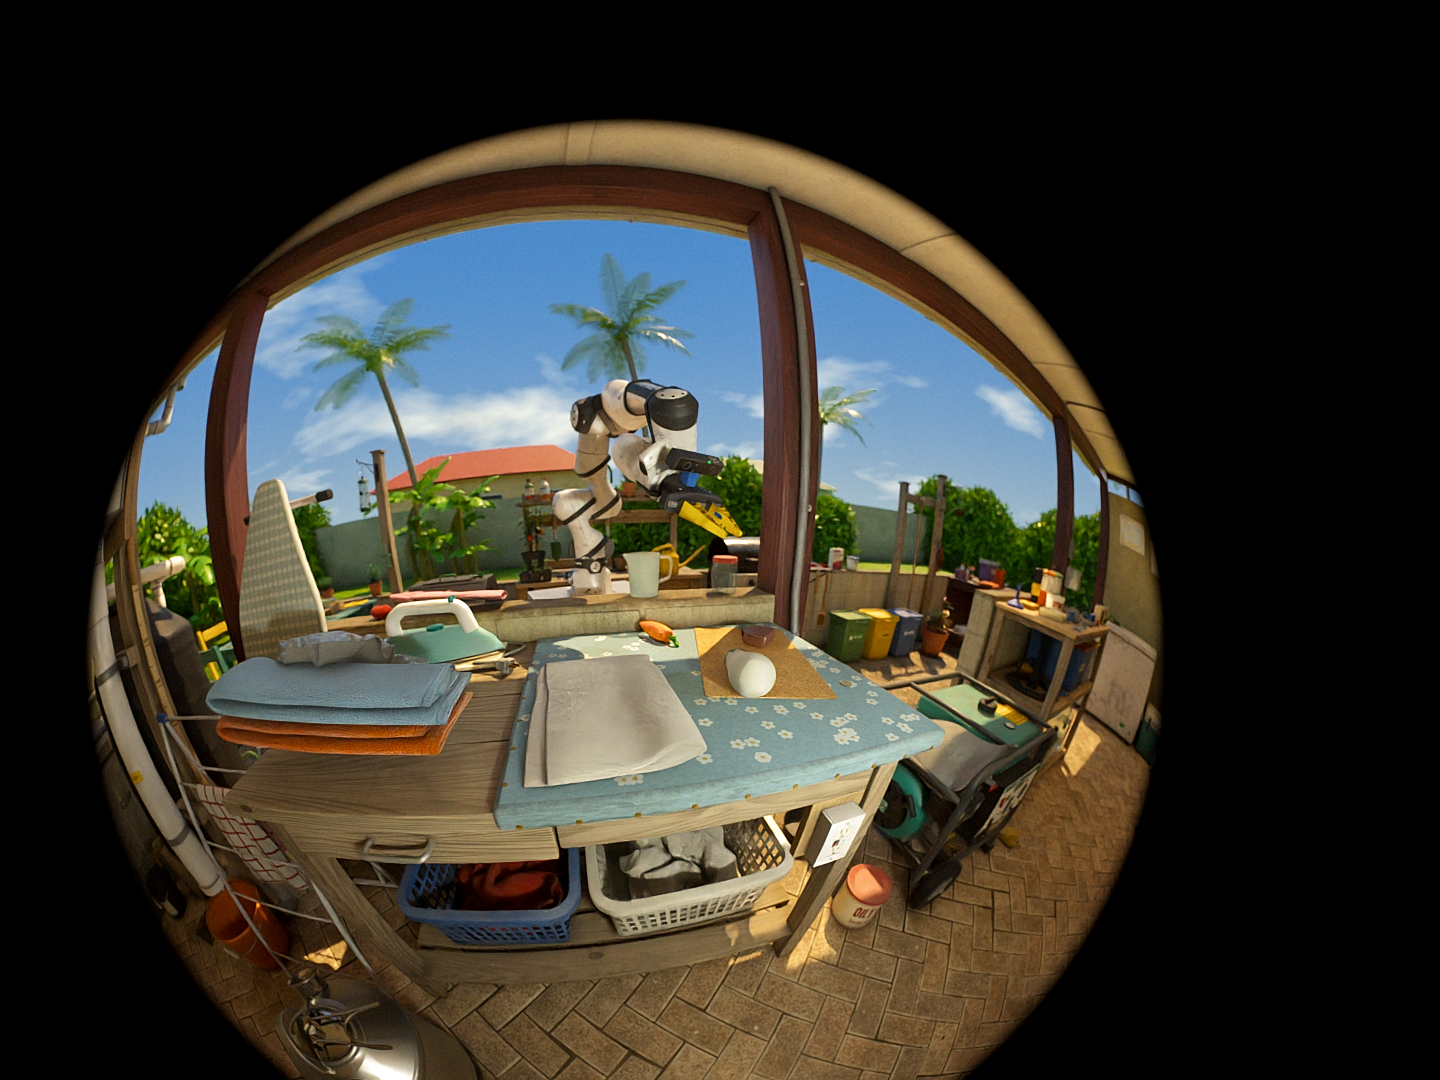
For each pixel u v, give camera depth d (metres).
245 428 0.602
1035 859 0.781
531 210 0.590
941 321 0.847
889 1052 0.425
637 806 0.381
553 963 0.719
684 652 0.779
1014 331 0.536
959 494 9.393
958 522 9.324
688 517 0.567
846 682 0.608
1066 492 1.025
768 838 0.827
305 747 0.328
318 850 0.403
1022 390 0.997
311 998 0.307
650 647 0.814
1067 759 1.201
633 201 0.516
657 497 0.655
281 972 0.564
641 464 0.586
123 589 0.290
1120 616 1.230
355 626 0.822
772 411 0.826
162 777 0.503
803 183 0.344
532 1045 0.601
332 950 0.731
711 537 8.370
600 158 0.351
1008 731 0.812
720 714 0.534
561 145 0.263
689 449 0.658
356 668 0.414
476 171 0.316
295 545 0.675
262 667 0.367
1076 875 0.554
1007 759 0.657
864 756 0.420
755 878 0.690
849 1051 0.481
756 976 0.771
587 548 1.210
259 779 0.370
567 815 0.372
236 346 0.389
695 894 0.668
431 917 0.595
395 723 0.349
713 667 0.694
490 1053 0.560
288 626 0.715
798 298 0.620
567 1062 0.565
